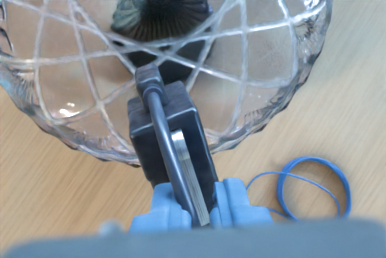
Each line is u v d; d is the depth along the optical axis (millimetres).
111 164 378
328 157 384
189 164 135
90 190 375
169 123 129
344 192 382
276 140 384
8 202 372
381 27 398
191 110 129
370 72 393
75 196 374
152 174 136
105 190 375
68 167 376
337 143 386
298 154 384
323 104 389
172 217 91
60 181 375
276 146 384
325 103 389
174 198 102
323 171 383
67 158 377
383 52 396
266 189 380
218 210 93
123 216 374
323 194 381
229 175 380
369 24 398
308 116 388
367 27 398
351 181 383
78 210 373
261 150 383
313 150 385
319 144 385
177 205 97
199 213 146
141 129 128
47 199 373
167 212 92
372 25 398
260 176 381
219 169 380
